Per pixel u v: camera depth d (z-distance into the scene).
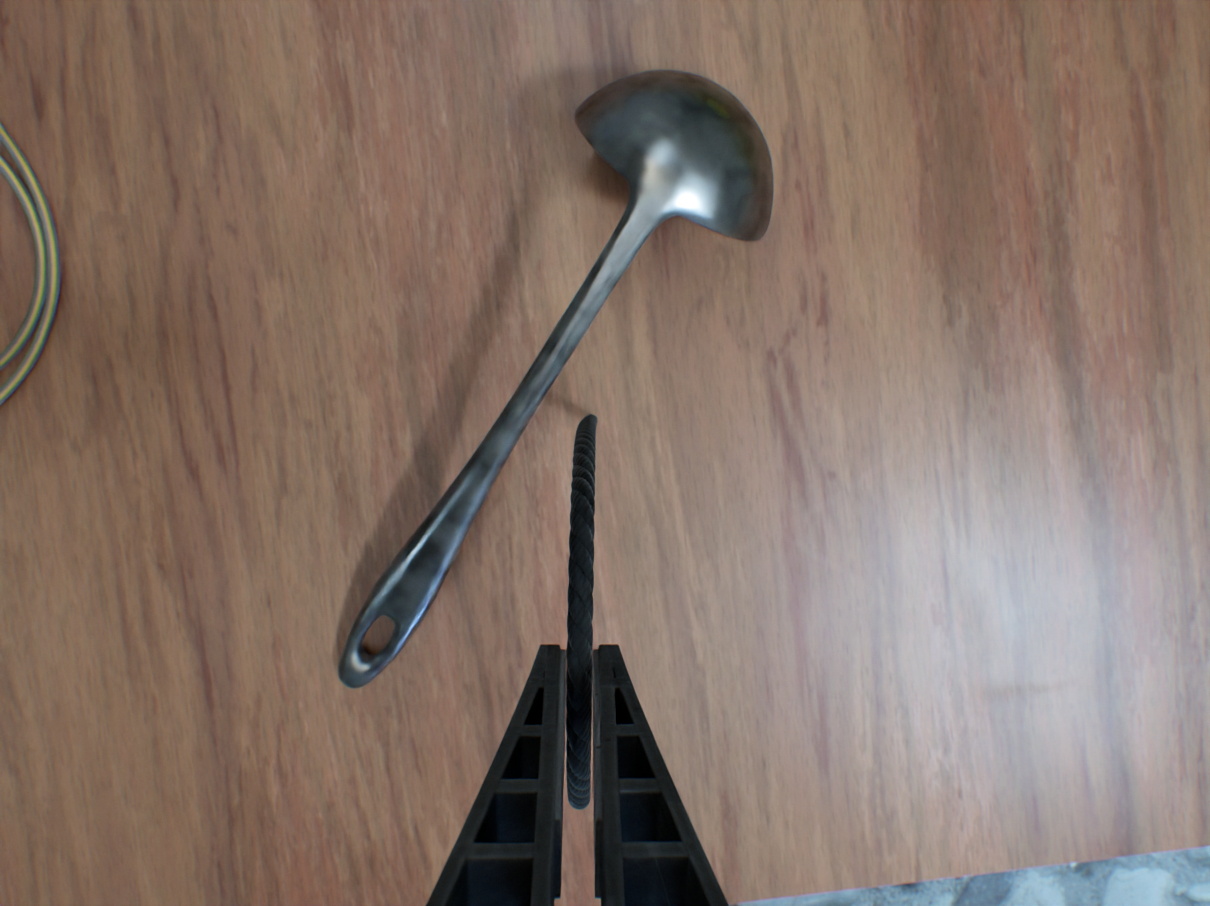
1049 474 0.468
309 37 0.449
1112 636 0.474
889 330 0.463
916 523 0.469
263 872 0.473
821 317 0.462
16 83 0.448
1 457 0.459
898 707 0.474
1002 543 0.470
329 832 0.473
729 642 0.471
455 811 0.473
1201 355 0.466
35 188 0.446
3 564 0.462
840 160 0.457
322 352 0.458
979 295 0.462
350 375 0.459
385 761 0.471
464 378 0.460
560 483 0.464
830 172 0.457
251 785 0.471
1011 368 0.465
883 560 0.469
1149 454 0.469
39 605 0.463
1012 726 0.476
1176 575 0.473
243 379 0.458
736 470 0.465
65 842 0.471
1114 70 0.457
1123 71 0.457
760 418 0.464
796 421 0.464
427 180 0.454
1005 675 0.474
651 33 0.452
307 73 0.450
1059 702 0.475
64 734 0.467
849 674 0.473
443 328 0.459
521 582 0.467
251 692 0.468
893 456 0.466
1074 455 0.468
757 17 0.452
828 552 0.469
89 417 0.458
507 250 0.457
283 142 0.452
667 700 0.472
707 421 0.464
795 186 0.458
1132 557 0.472
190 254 0.454
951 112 0.457
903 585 0.470
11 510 0.460
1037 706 0.475
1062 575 0.472
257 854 0.473
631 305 0.460
